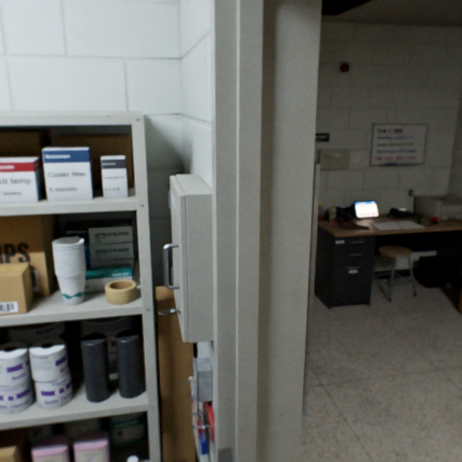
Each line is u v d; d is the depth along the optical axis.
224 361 1.112
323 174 4.661
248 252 1.035
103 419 2.072
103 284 1.574
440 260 5.003
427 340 3.807
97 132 1.752
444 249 5.034
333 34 4.318
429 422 2.830
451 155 4.910
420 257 4.952
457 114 4.798
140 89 1.744
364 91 4.524
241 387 1.123
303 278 1.098
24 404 1.525
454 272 4.890
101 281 1.569
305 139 1.009
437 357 3.554
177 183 1.215
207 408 1.353
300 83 0.975
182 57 1.678
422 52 4.544
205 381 1.289
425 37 4.511
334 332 3.935
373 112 4.599
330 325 4.058
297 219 1.055
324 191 4.714
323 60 4.361
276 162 1.009
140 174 1.363
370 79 4.506
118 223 1.728
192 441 1.739
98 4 1.641
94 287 1.569
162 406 1.673
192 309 1.140
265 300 1.092
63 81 1.682
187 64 1.514
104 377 1.561
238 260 1.035
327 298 4.388
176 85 1.768
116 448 1.891
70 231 1.648
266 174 1.012
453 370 3.382
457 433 2.736
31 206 1.325
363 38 4.386
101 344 1.527
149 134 1.793
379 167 4.769
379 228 4.307
